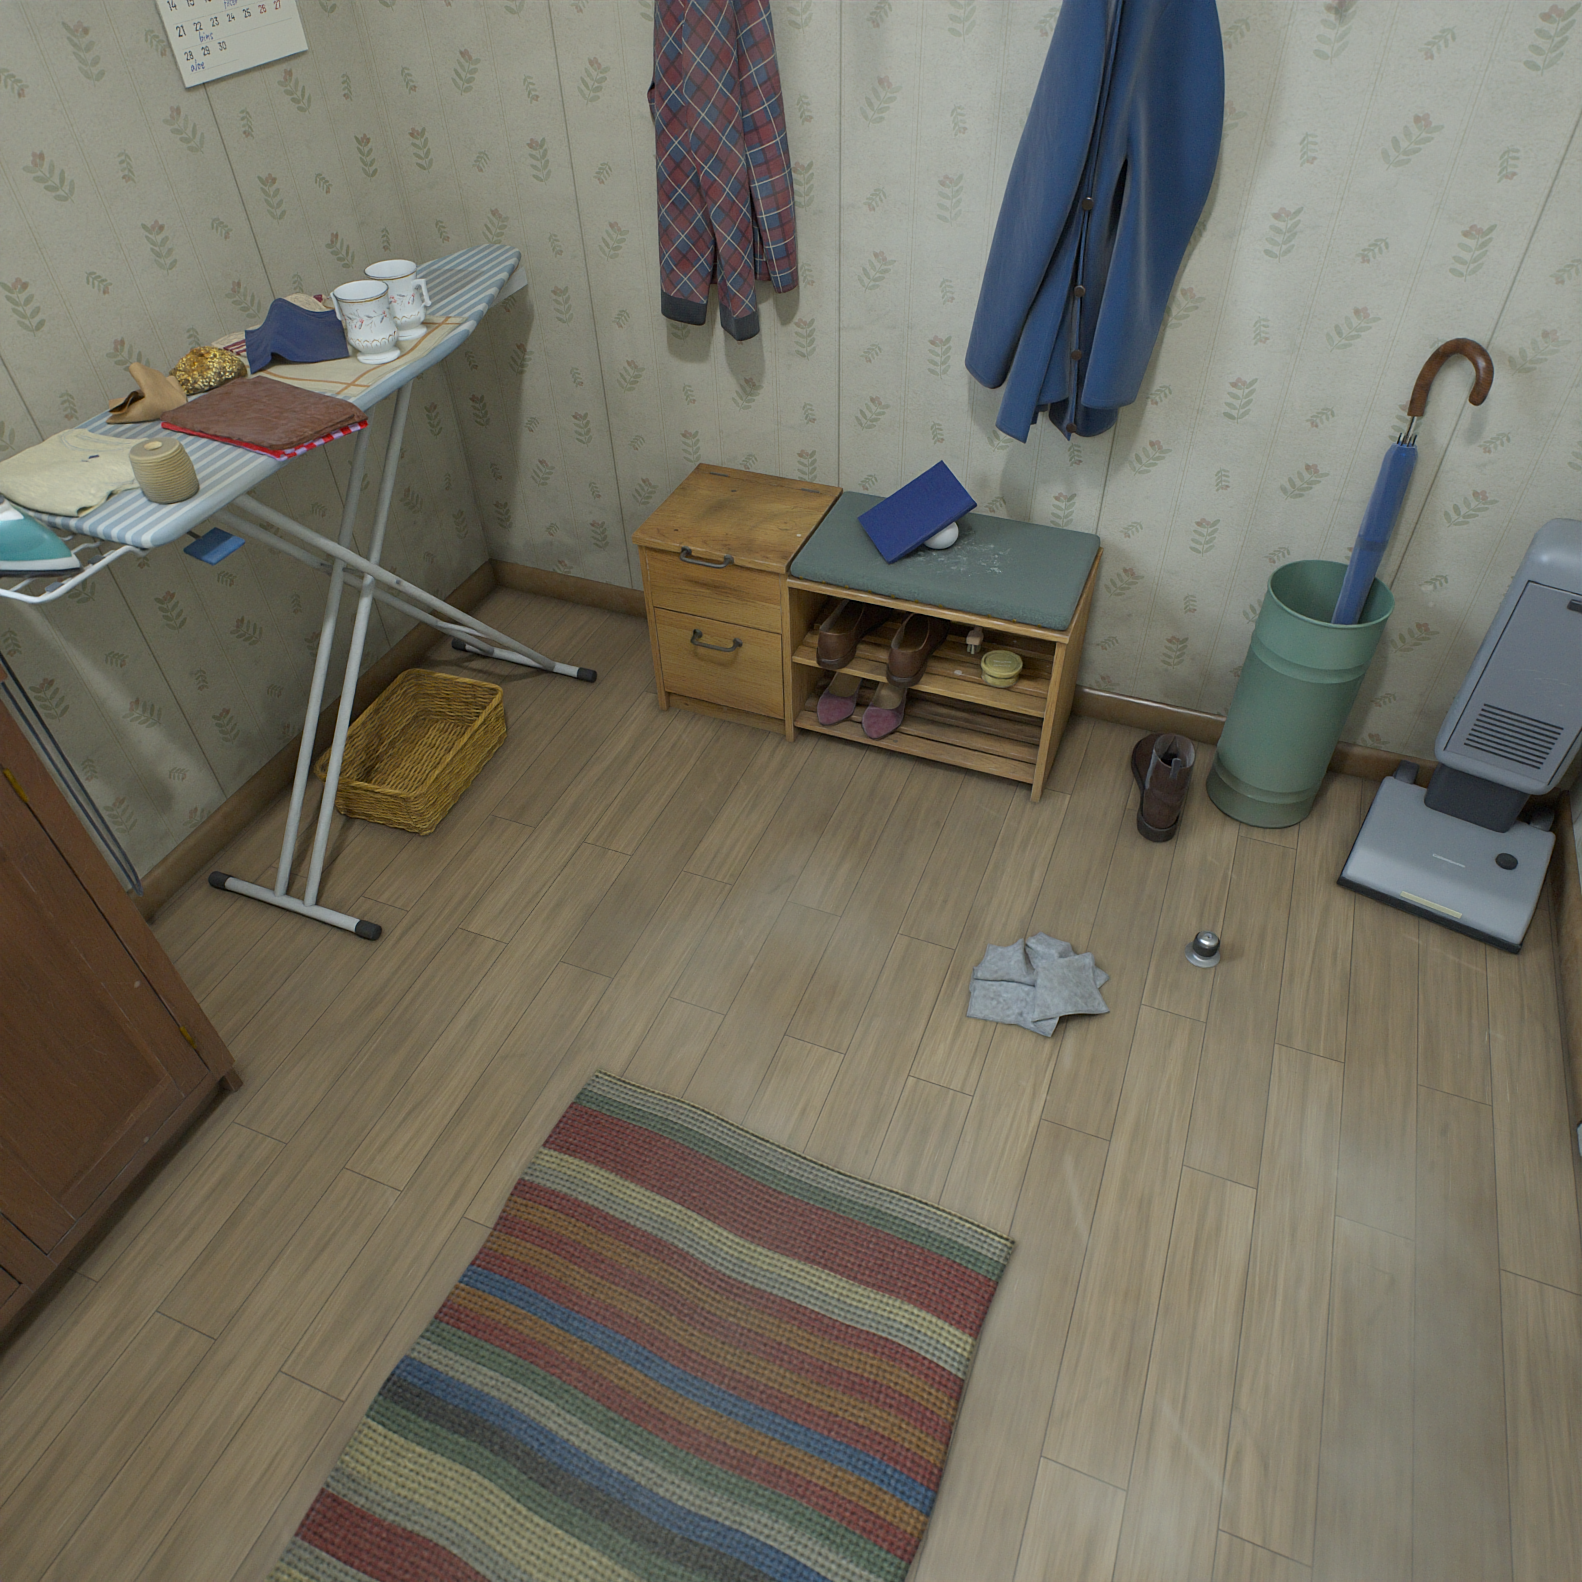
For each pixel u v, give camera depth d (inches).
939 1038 74.00
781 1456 56.29
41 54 62.18
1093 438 81.46
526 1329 60.96
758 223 76.94
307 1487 56.00
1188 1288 61.99
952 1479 55.58
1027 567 81.90
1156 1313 61.07
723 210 74.33
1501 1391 57.87
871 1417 57.38
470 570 110.23
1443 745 78.70
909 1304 61.39
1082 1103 70.32
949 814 88.92
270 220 78.77
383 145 86.69
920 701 95.69
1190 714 93.15
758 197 75.47
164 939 81.61
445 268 83.25
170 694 80.68
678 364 90.29
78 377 68.63
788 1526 54.06
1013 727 92.98
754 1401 58.17
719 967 78.61
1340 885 82.67
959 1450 56.50
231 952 80.60
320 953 80.34
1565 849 81.60
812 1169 67.18
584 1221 65.25
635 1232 64.80
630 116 78.90
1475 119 61.76
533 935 81.07
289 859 82.83
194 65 70.27
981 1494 55.09
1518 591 69.89
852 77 72.01
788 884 84.02
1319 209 67.18
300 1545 53.91
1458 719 76.66
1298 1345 59.71
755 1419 57.55
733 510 89.05
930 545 83.29
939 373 82.62
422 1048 74.38
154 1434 57.90
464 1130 69.98
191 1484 56.21
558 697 100.71
